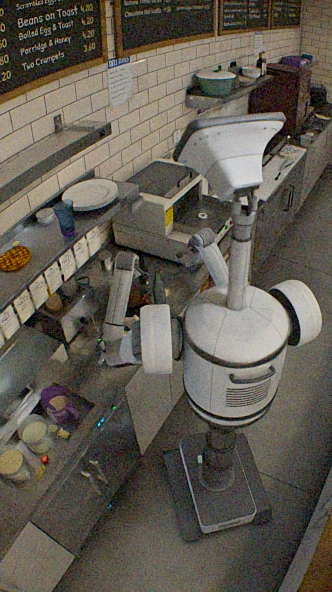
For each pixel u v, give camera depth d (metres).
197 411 1.367
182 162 0.908
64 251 1.586
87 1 1.286
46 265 1.516
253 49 3.020
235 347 1.091
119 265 1.563
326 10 3.538
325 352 3.012
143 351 1.174
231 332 1.104
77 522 1.805
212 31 2.295
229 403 1.229
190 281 2.159
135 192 1.888
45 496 1.416
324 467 2.412
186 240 2.121
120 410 1.846
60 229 1.670
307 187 3.950
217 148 0.819
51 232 1.657
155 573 1.992
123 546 2.092
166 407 2.425
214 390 1.201
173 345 1.221
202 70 2.467
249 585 1.944
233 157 0.844
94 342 1.887
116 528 2.163
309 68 4.296
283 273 3.595
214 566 2.024
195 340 1.131
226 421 1.320
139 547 2.092
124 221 2.198
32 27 1.141
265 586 1.936
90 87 1.651
